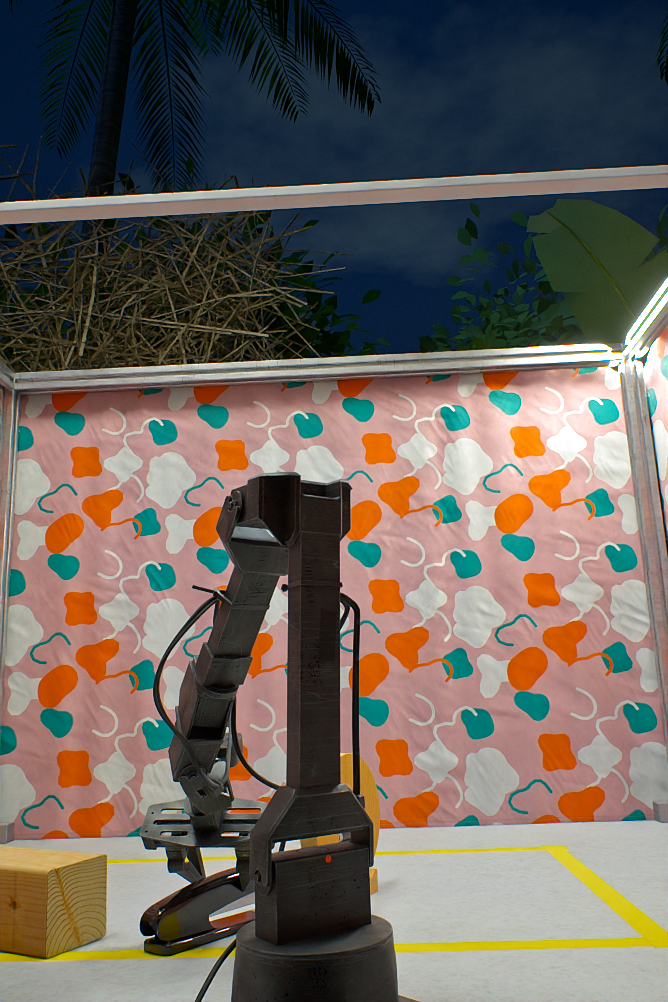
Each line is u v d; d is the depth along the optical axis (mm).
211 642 797
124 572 1761
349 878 649
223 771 879
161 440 1827
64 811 1646
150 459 1815
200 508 1786
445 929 916
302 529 682
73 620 1739
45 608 1752
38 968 832
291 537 685
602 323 2942
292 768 654
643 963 781
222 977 785
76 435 1837
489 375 1828
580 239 2730
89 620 1739
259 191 1222
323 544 693
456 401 1817
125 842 1563
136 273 3148
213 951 867
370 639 1702
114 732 1682
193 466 1810
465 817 1615
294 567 684
